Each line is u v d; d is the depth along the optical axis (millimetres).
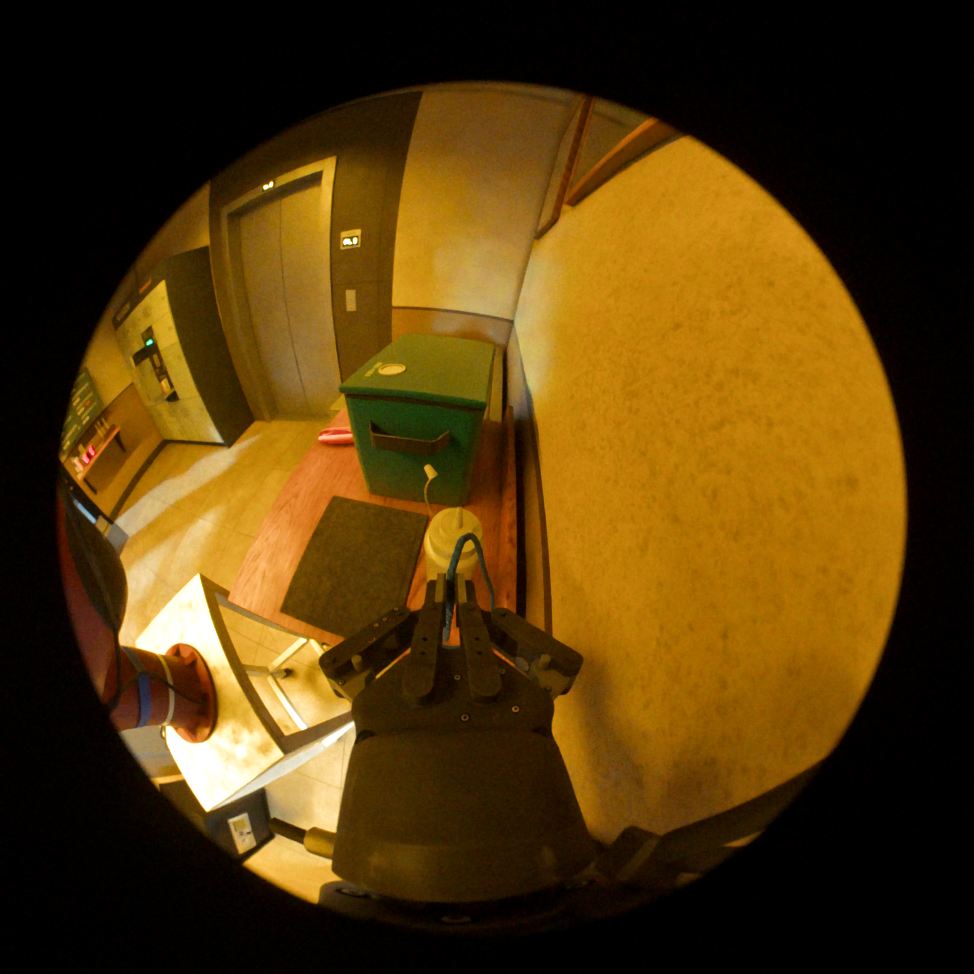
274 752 173
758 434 57
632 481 153
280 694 606
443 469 387
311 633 285
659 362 122
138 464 936
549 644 108
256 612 273
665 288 99
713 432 83
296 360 1478
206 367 962
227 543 1073
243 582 292
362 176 393
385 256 869
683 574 96
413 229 747
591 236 197
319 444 512
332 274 903
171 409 1004
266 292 929
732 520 71
